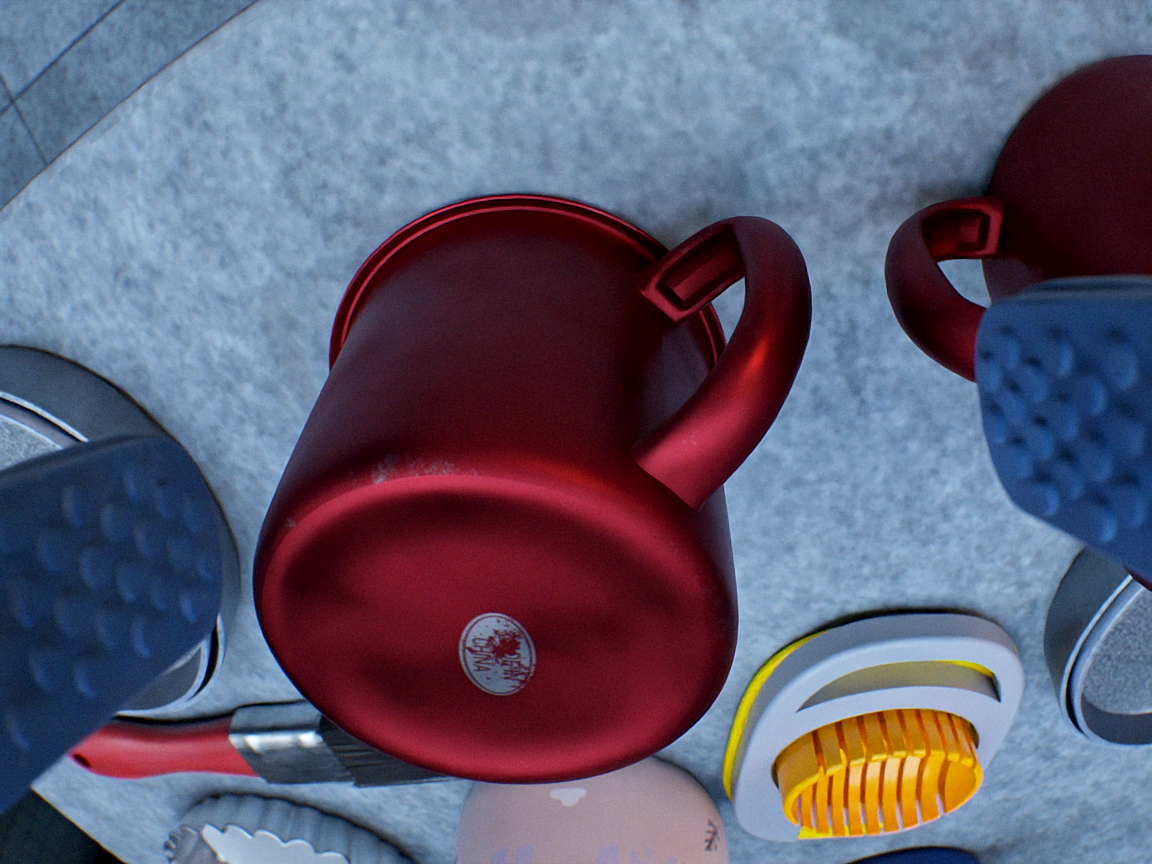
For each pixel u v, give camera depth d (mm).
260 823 264
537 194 178
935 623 234
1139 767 308
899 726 240
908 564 233
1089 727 243
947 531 229
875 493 220
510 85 167
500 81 166
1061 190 149
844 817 272
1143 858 363
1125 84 151
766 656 247
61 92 884
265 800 279
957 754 235
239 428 200
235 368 192
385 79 164
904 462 216
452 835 293
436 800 280
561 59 165
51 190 166
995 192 173
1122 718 260
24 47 846
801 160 178
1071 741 289
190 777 276
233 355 190
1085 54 169
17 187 934
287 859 305
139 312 183
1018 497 67
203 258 178
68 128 908
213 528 68
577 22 162
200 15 867
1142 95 144
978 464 218
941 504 224
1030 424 63
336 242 179
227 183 171
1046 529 232
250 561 221
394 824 289
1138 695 258
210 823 259
